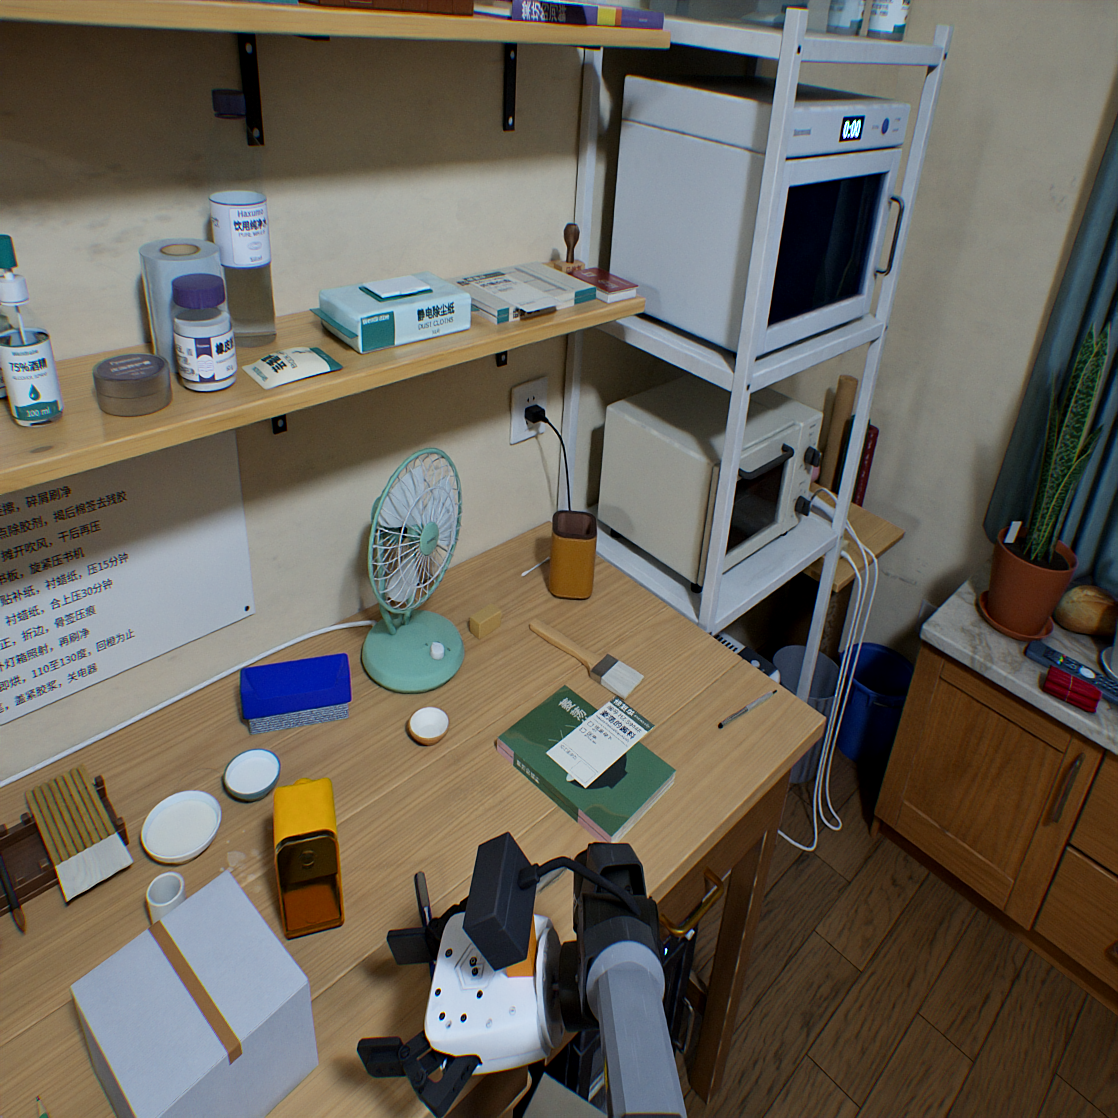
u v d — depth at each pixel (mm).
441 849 1002
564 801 1060
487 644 1316
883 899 2005
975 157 1992
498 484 1504
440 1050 644
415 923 921
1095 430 1911
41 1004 813
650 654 1333
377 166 1124
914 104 2065
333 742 1122
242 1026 702
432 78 1140
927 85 1387
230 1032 698
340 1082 781
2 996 816
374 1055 663
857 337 1476
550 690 1244
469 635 1331
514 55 1216
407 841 1006
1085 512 1985
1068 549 1831
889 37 1343
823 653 2447
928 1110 1623
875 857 2104
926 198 2098
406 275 1124
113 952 861
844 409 2240
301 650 1265
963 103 1984
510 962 613
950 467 2219
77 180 876
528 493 1572
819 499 2004
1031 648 1781
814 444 1602
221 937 764
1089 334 1679
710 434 1464
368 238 1150
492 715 1192
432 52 1127
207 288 840
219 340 862
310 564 1259
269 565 1206
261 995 724
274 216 1043
